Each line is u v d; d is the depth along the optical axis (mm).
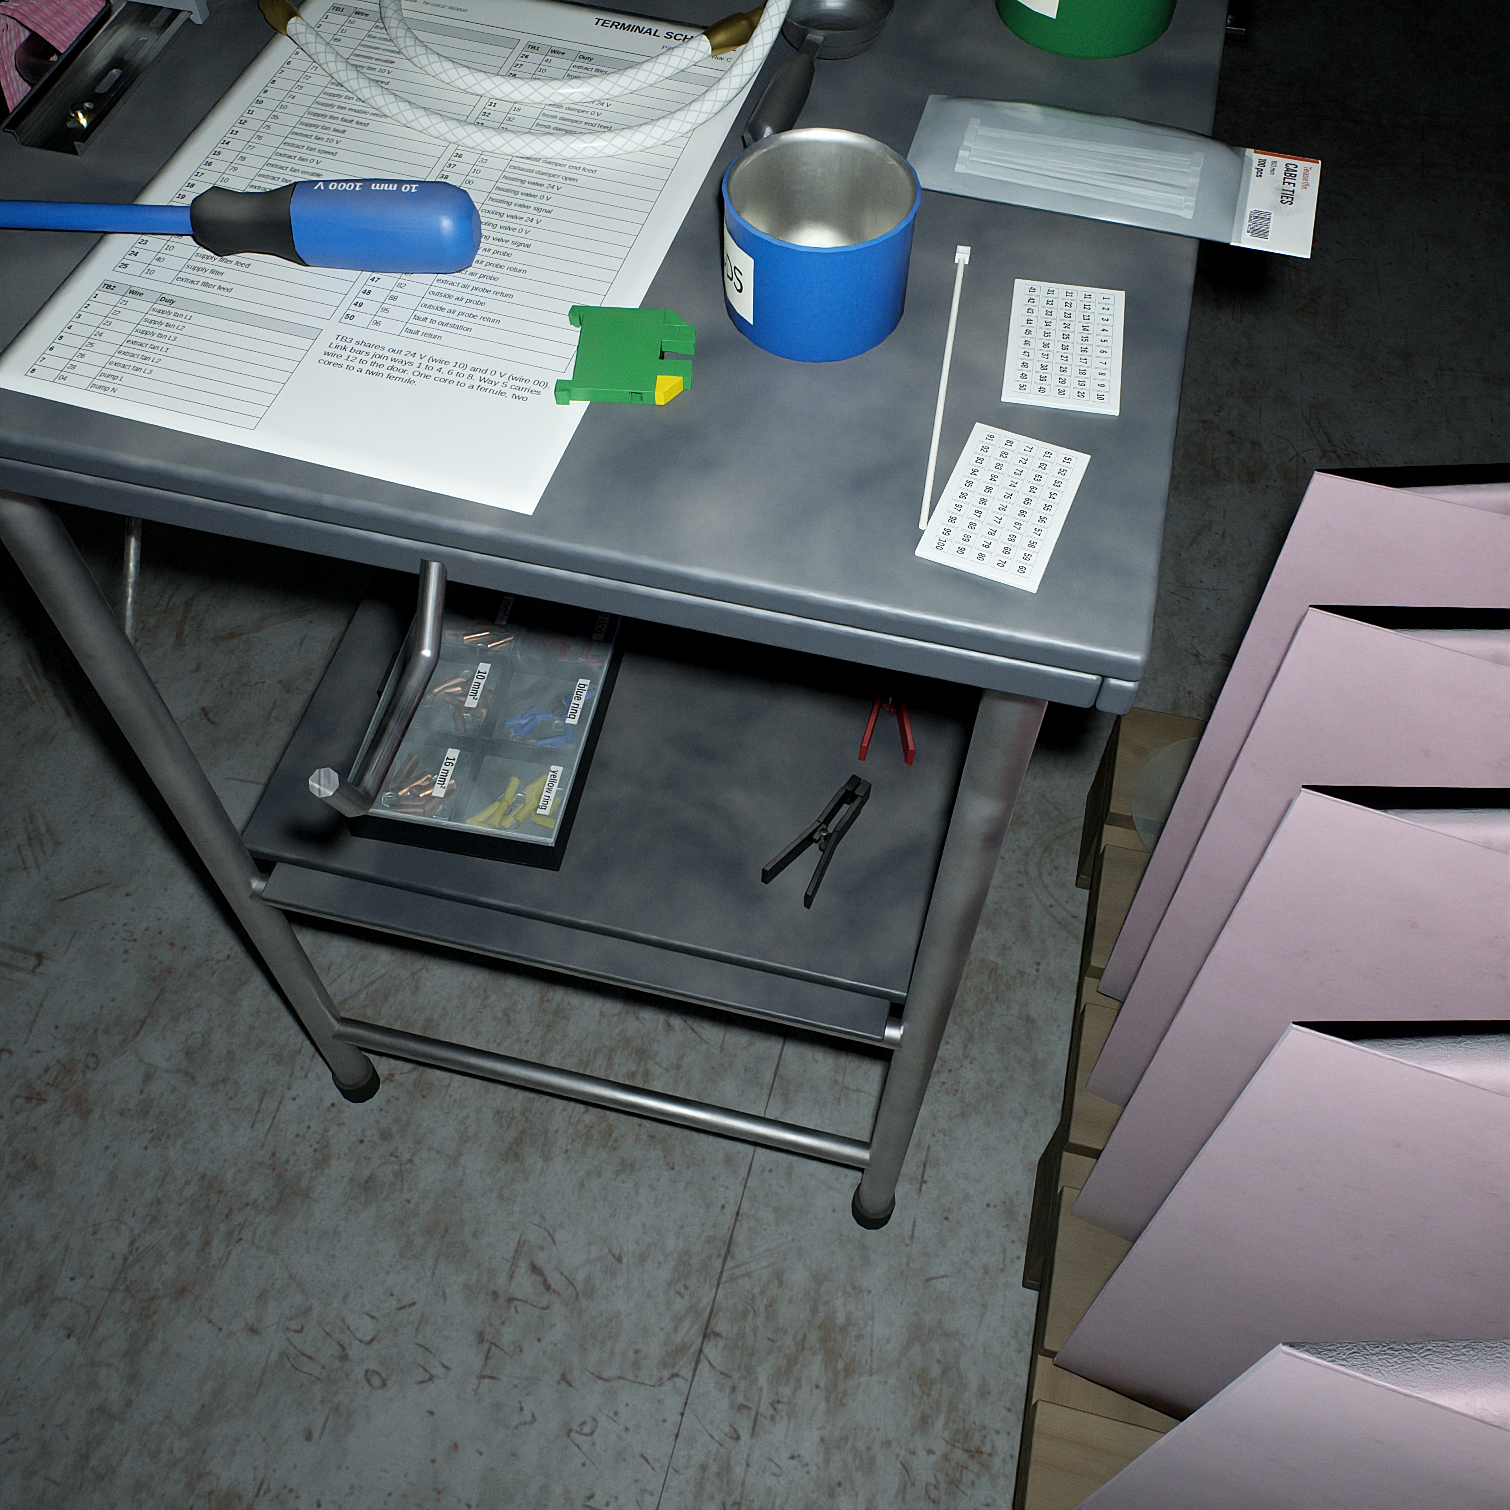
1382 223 1793
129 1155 1137
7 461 519
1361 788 536
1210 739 793
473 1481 1015
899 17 657
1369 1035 482
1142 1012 903
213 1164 1134
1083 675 474
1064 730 1371
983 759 575
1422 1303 631
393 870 869
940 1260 1101
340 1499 1008
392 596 984
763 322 523
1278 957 629
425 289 551
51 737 1351
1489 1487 471
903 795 903
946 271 562
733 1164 1139
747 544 484
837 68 635
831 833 887
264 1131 1149
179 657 1403
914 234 574
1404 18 2039
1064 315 545
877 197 536
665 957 847
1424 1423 437
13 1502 1006
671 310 538
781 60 638
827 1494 1014
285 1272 1090
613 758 915
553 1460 1023
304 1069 1177
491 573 503
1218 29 655
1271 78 1959
